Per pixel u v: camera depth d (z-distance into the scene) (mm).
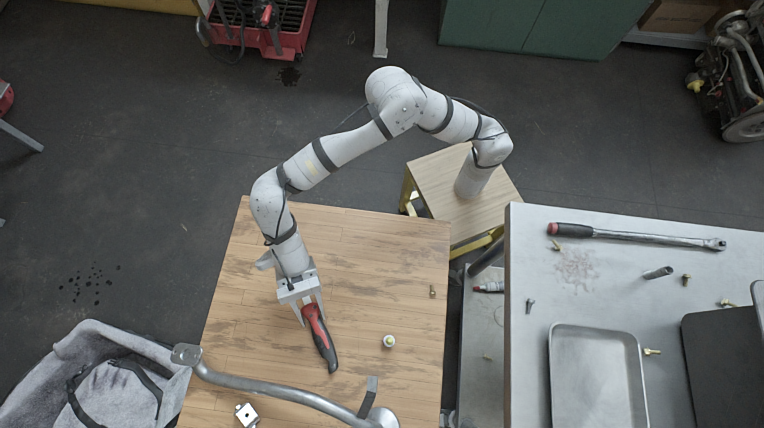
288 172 692
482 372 1212
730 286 796
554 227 806
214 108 1884
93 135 1812
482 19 1863
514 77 1998
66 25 2063
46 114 1850
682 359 740
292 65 1995
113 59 1984
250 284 953
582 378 712
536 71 2017
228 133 1833
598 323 762
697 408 690
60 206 1675
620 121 1909
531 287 786
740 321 629
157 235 1635
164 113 1867
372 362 892
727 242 833
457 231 1214
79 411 1145
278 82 1952
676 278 800
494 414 1168
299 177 689
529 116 1908
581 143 1856
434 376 884
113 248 1610
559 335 740
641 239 814
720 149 1861
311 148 687
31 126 1823
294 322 922
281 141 1823
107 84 1924
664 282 796
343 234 1008
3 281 1549
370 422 788
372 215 1030
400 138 1844
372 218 1026
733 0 1840
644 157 1834
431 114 779
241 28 1781
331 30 2092
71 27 2059
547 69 2023
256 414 814
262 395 861
